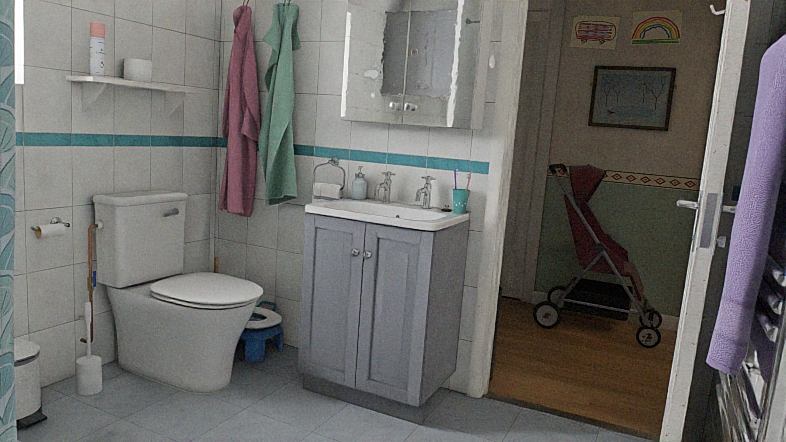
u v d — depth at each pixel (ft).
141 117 8.669
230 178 9.483
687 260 12.109
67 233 7.820
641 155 12.287
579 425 7.879
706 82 11.596
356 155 8.984
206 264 10.361
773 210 2.896
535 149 13.269
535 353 10.458
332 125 9.117
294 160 9.508
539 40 12.962
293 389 8.343
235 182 9.481
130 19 8.257
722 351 3.080
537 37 12.978
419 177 8.558
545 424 7.844
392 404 7.739
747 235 2.963
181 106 9.347
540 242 13.447
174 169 9.393
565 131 12.928
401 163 8.661
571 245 13.142
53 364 7.873
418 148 8.512
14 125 2.704
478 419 7.857
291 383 8.531
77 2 7.493
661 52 11.898
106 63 8.008
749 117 6.632
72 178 7.784
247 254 10.166
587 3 12.427
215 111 10.056
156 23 8.677
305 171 9.436
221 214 10.333
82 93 7.728
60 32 7.344
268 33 8.845
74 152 7.755
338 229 7.621
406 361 7.410
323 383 8.206
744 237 2.980
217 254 10.482
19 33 6.946
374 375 7.640
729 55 4.435
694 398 7.169
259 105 9.548
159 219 8.460
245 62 9.295
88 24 7.679
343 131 9.040
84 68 7.718
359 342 7.668
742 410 3.172
